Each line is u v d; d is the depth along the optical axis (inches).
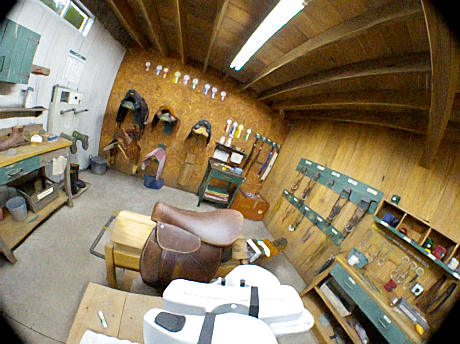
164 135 88.13
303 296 41.56
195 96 84.05
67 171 33.60
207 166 102.67
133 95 56.52
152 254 16.34
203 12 31.00
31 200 18.01
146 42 56.37
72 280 17.82
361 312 22.14
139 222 20.52
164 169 97.21
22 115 14.26
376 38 12.87
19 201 14.54
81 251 27.43
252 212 103.82
